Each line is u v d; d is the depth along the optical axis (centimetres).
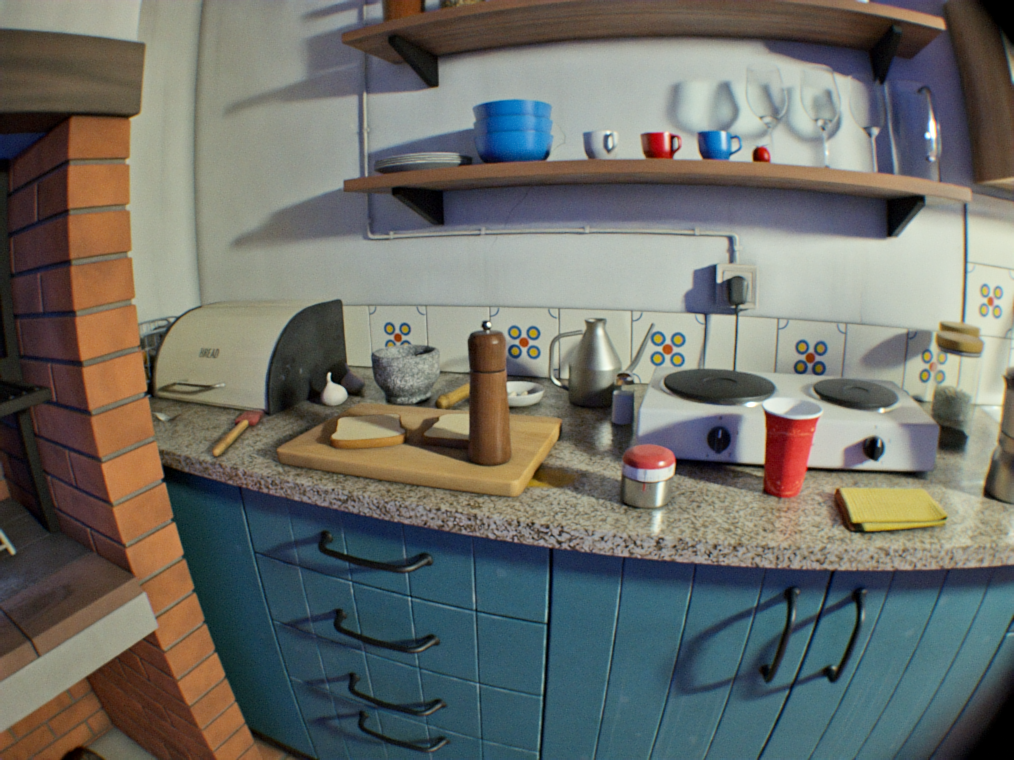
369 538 77.4
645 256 109.9
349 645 85.5
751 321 103.6
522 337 123.0
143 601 70.7
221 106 141.2
